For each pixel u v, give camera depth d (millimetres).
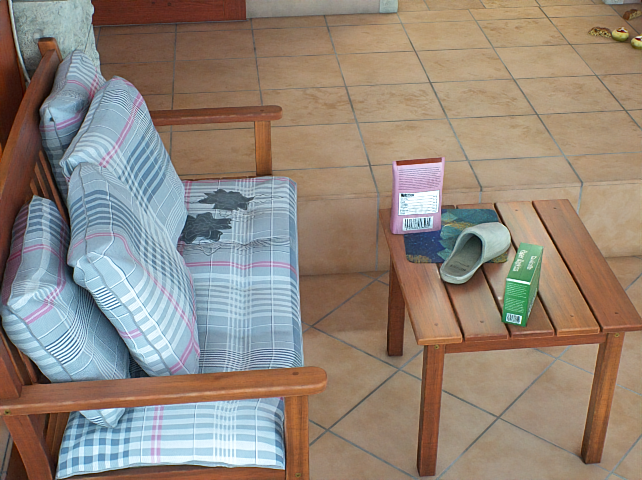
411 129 3559
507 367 2911
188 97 3794
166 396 1835
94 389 1848
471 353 2965
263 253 2448
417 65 4045
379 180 3249
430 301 2405
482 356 2953
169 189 2432
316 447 2640
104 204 2001
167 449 1937
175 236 2416
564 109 3694
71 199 2055
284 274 2404
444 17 4505
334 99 3774
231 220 2595
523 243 2392
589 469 2570
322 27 4406
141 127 2381
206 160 3369
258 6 4489
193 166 3333
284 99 3776
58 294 1852
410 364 2924
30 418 1862
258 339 2191
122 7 4378
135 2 4372
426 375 2379
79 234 1931
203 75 3968
